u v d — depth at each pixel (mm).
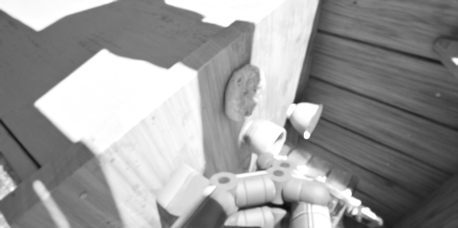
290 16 454
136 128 266
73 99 329
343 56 630
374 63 591
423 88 558
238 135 486
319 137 889
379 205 924
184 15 452
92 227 274
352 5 539
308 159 592
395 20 507
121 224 312
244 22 374
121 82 342
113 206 287
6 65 402
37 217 216
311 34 583
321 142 900
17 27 492
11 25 501
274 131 464
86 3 535
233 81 361
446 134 592
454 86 517
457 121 558
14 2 584
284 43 482
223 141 445
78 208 248
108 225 293
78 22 478
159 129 296
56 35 453
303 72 654
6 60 413
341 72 663
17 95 347
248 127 484
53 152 273
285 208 156
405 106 612
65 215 239
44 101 332
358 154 821
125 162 273
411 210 835
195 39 394
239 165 558
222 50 333
